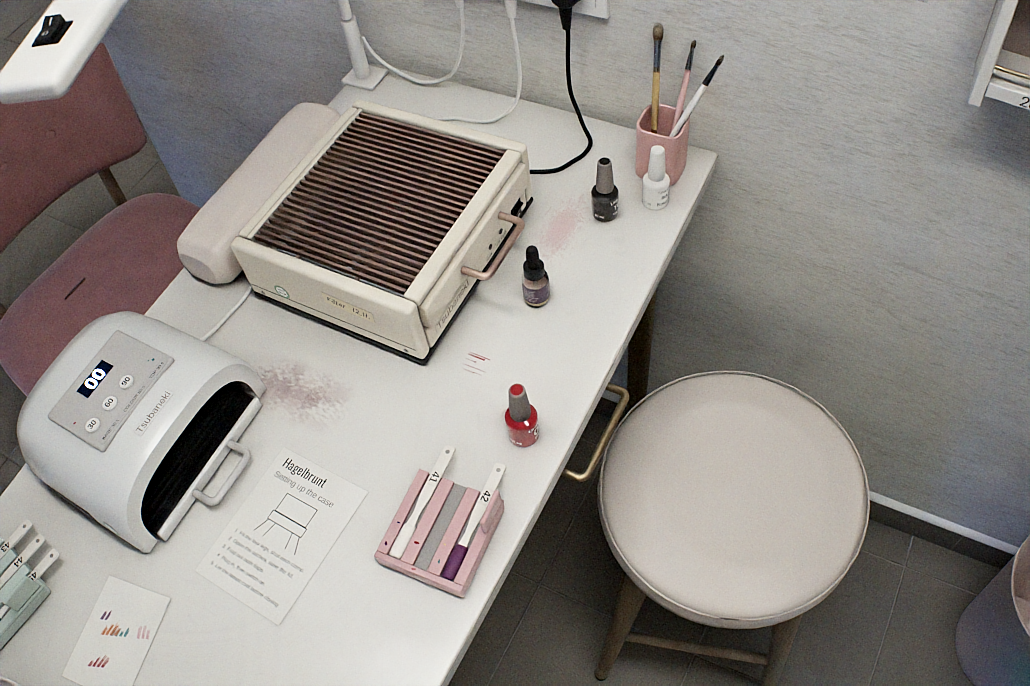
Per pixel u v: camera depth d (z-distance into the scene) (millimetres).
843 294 1096
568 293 897
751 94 924
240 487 803
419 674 683
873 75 823
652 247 921
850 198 966
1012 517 1275
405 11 1083
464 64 1111
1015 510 1257
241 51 1322
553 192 984
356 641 705
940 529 1392
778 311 1190
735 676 1353
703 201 1096
